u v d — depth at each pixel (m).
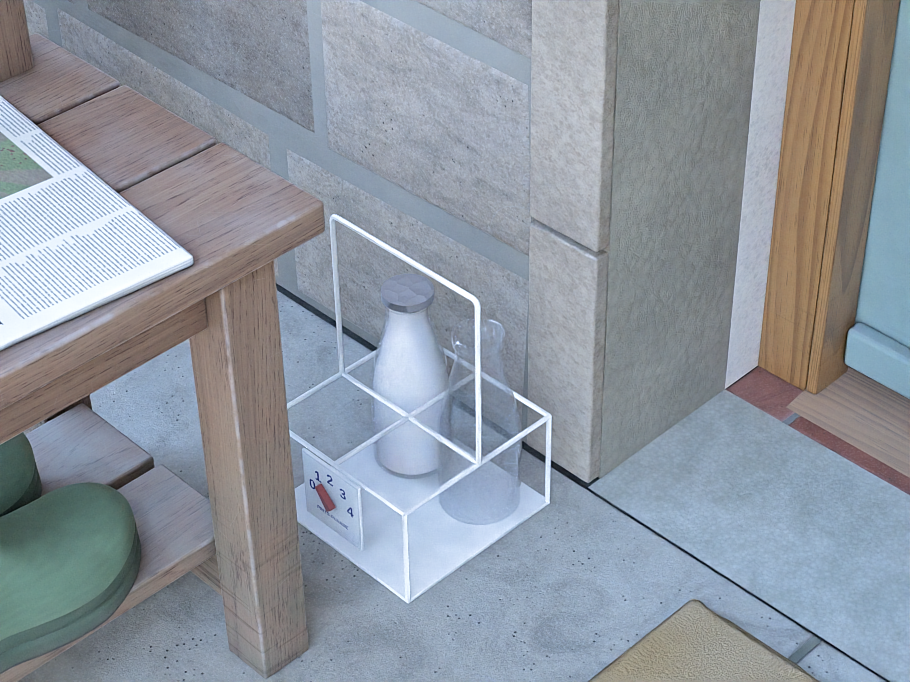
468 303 1.790
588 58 1.510
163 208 1.347
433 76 1.669
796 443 1.821
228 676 1.600
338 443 1.830
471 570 1.695
